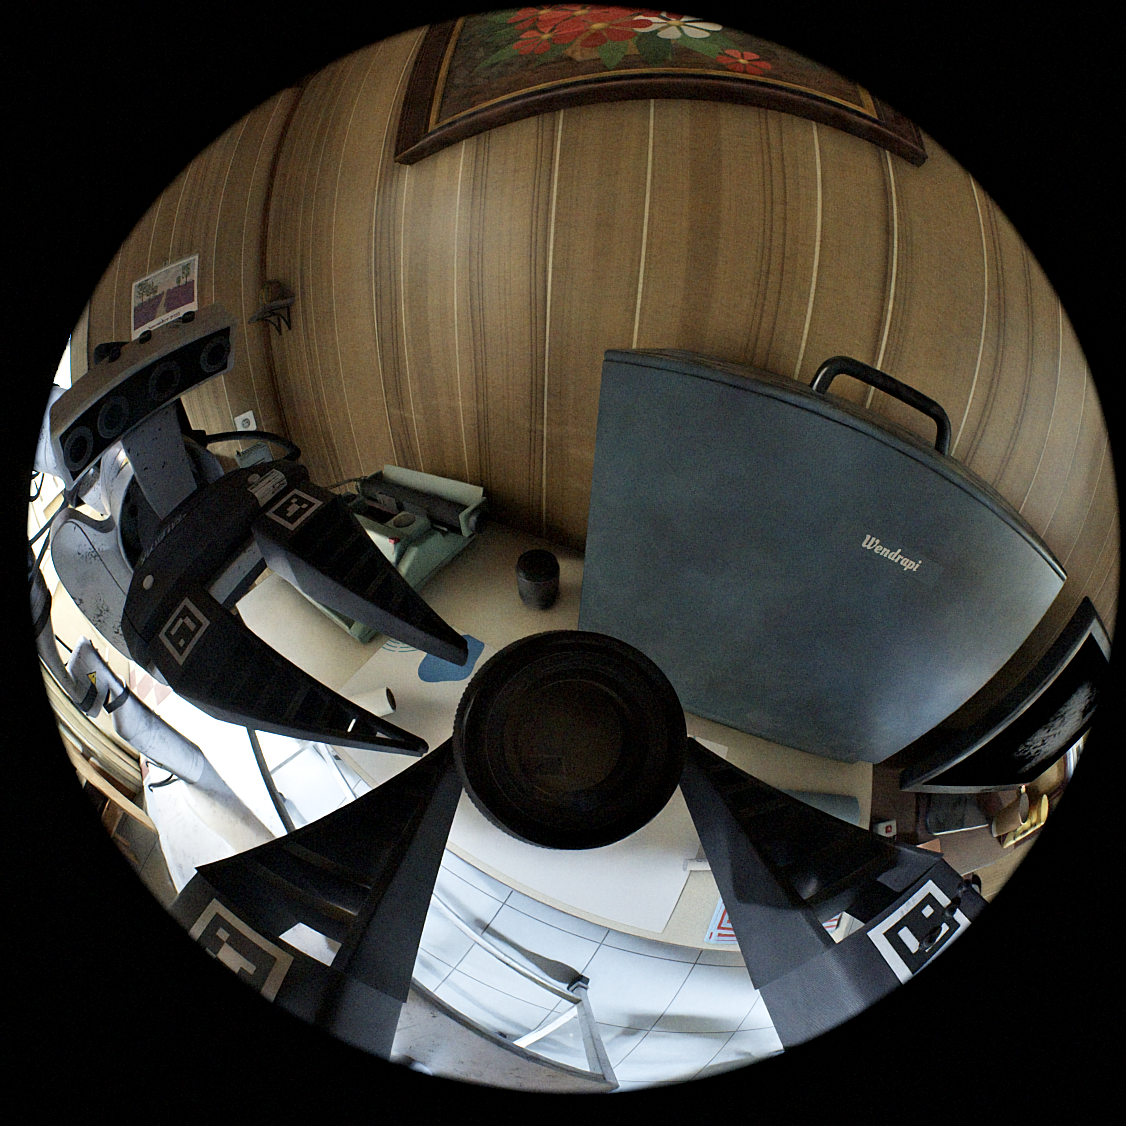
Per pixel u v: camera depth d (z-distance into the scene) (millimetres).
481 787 58
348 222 359
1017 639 85
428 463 663
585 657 83
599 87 100
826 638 205
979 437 174
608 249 295
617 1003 245
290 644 379
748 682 271
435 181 276
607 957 397
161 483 52
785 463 163
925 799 261
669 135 156
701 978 288
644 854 229
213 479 104
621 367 181
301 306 560
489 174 257
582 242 299
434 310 440
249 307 572
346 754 278
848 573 172
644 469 213
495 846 231
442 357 492
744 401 157
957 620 128
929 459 108
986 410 150
